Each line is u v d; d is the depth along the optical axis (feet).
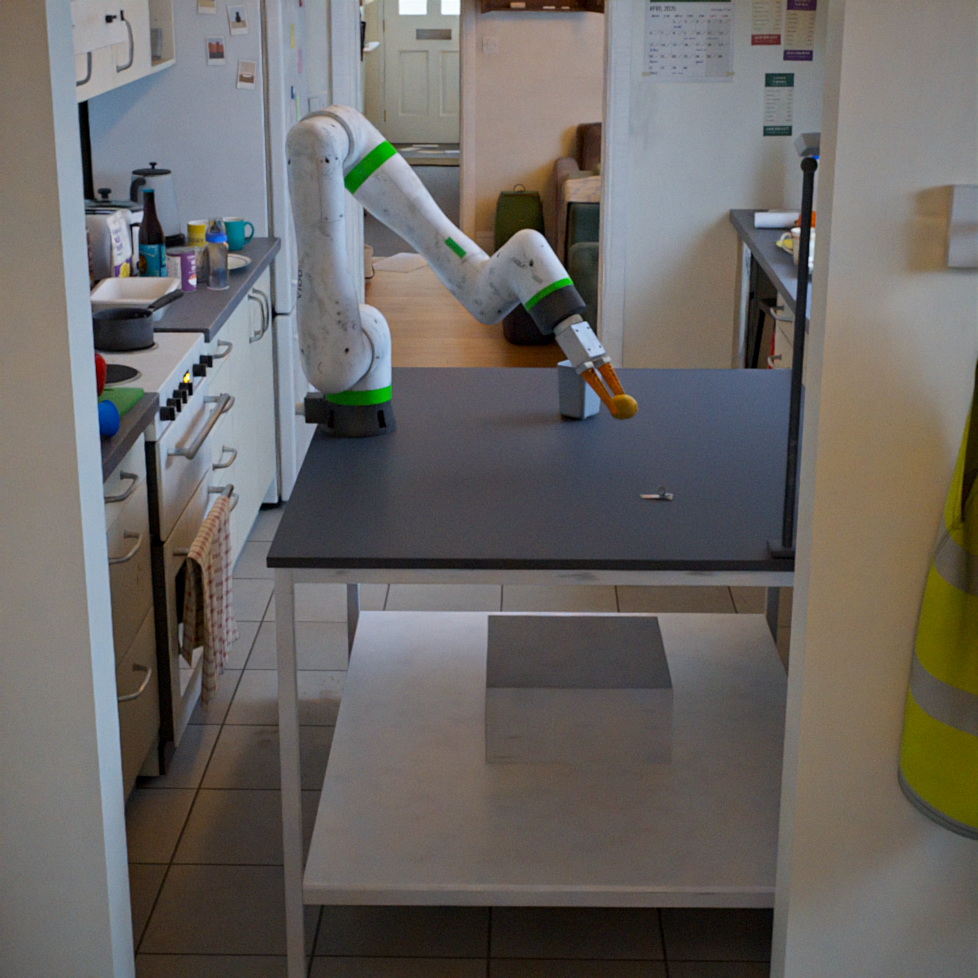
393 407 12.511
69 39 7.264
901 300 7.204
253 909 11.326
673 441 11.725
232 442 15.837
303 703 14.316
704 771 11.574
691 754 11.810
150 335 13.325
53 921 8.148
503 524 10.089
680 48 19.397
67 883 8.086
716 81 19.498
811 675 7.715
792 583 9.617
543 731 11.604
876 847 7.966
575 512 10.301
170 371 12.695
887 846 7.964
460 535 9.904
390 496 10.570
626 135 19.640
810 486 7.570
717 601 16.520
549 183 32.666
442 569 9.602
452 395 12.837
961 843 7.954
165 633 12.634
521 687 11.513
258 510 19.005
